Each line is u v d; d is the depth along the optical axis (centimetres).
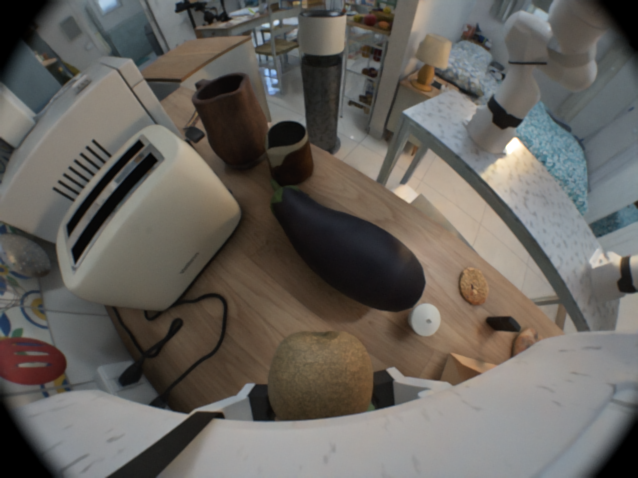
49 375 7.3
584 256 36.1
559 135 109.0
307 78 92.8
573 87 19.3
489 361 26.6
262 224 35.9
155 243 19.9
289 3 303.9
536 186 44.7
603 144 122.1
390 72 102.7
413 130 54.1
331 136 135.1
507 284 31.8
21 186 10.7
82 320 20.5
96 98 16.2
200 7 116.1
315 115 115.6
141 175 19.2
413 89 103.7
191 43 97.5
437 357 27.6
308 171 37.2
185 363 26.4
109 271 15.4
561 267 35.0
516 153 49.5
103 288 15.3
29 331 9.5
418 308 26.7
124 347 25.5
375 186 39.1
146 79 80.3
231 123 28.5
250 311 30.3
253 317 30.0
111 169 18.3
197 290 31.2
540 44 18.7
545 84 193.4
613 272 25.7
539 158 100.1
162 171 17.4
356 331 29.5
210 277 32.1
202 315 29.7
